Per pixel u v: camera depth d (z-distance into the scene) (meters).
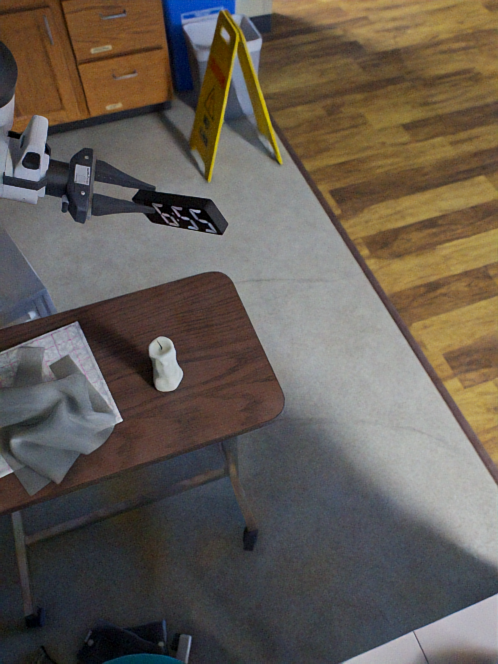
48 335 1.157
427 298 2.178
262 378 1.105
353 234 2.367
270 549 1.657
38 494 0.976
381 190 2.518
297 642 1.522
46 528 1.690
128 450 1.021
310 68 3.056
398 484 1.767
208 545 1.663
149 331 1.167
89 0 2.241
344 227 2.390
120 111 2.762
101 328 1.172
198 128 2.560
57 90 2.480
